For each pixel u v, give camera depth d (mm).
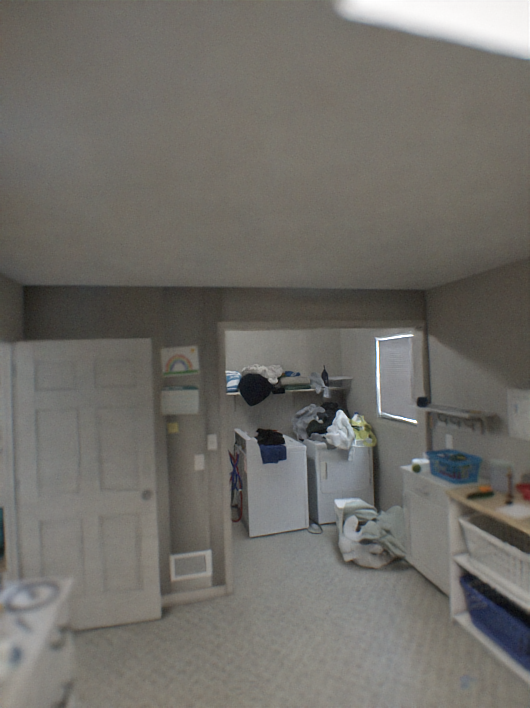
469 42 703
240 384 4506
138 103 851
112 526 2517
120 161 1092
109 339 2557
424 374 3287
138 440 2569
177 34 671
